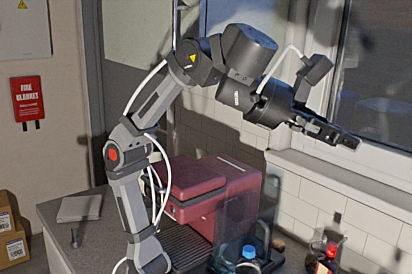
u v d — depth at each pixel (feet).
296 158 3.332
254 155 3.742
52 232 3.463
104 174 8.398
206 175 2.792
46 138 7.581
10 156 7.186
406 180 2.644
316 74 1.534
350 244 3.003
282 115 1.532
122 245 3.323
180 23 2.663
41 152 7.601
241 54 1.421
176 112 4.823
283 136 3.474
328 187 2.959
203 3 2.454
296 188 3.367
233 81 1.511
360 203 2.853
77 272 2.942
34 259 7.236
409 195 2.688
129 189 2.326
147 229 2.389
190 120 4.587
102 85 7.648
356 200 2.888
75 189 8.417
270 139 3.549
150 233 2.416
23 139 7.262
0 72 6.586
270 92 1.511
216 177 2.769
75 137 8.014
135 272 2.347
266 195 3.717
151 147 2.289
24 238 7.010
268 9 2.894
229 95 1.530
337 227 3.079
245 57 1.417
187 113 4.611
